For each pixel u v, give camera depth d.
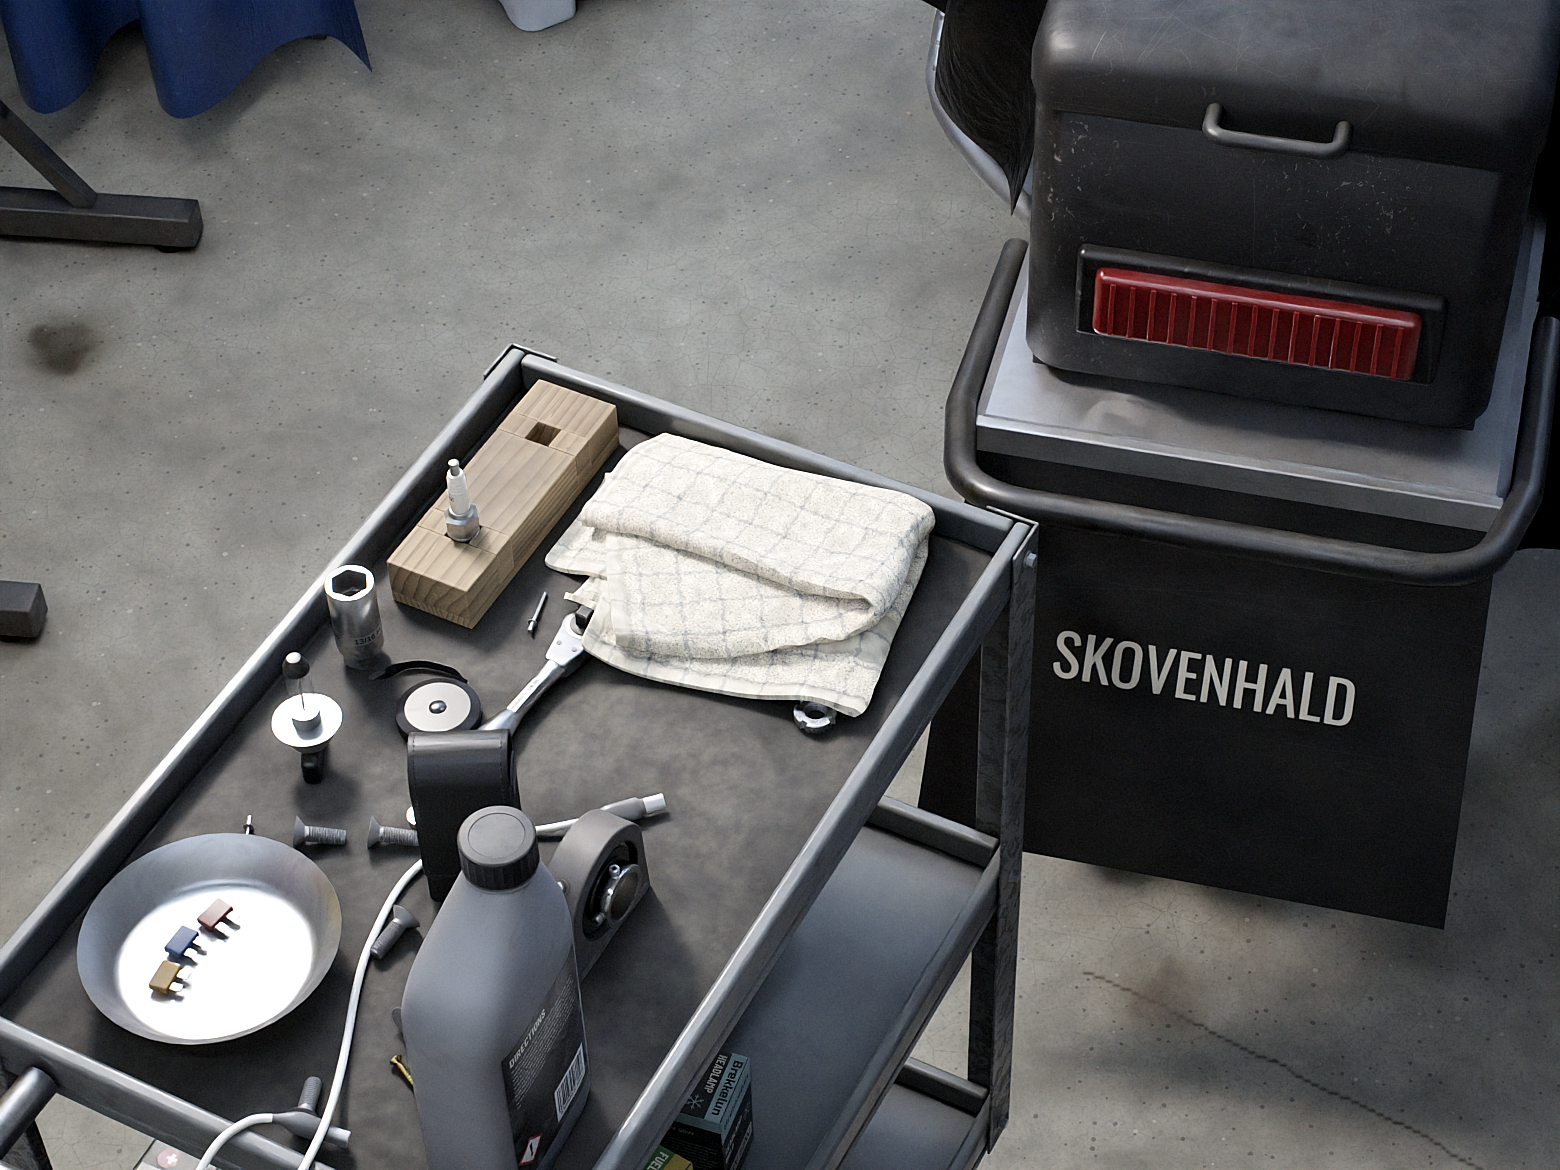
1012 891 2.240
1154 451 2.333
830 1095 2.108
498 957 1.548
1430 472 2.306
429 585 1.951
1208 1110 2.647
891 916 2.212
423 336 3.352
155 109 3.638
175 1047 1.746
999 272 2.508
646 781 1.873
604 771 1.879
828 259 3.426
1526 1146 2.615
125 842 1.834
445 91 3.650
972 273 3.404
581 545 2.003
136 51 3.717
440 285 3.410
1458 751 2.390
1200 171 2.198
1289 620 2.377
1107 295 2.273
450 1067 1.566
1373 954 2.757
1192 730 2.438
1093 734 2.460
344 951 1.790
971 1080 2.465
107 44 3.728
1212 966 2.751
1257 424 2.346
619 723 1.905
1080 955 2.763
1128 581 2.396
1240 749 2.434
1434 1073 2.668
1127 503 2.366
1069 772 2.479
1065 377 2.387
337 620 1.906
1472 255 2.191
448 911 1.560
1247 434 2.339
